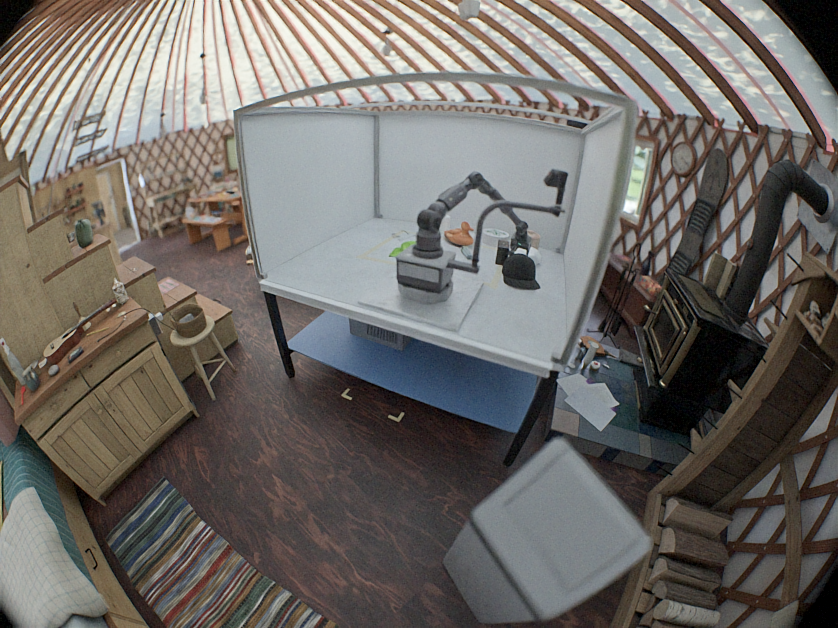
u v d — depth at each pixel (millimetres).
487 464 1410
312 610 791
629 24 1007
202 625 608
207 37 2319
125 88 2219
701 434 1214
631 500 1126
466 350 1075
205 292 2831
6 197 348
